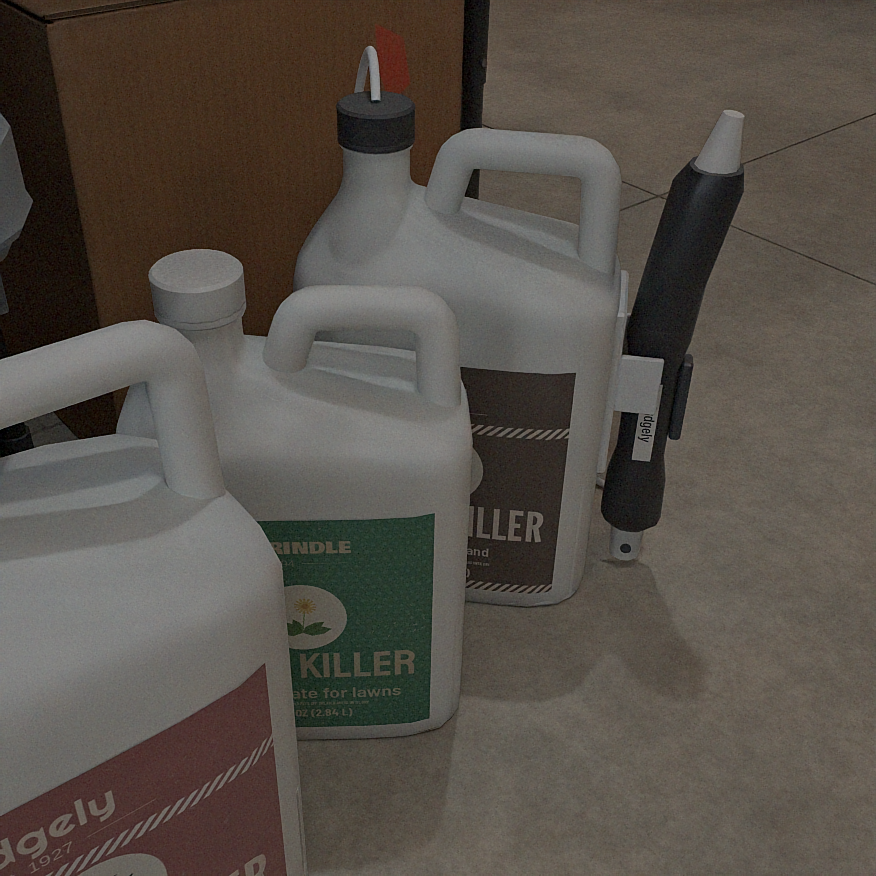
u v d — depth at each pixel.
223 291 0.519
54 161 0.709
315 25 0.757
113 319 0.762
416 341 0.555
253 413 0.537
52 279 0.801
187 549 0.411
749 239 1.248
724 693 0.695
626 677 0.704
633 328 0.670
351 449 0.536
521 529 0.710
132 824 0.421
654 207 1.316
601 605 0.757
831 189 1.372
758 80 1.730
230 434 0.534
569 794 0.630
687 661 0.716
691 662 0.716
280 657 0.445
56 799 0.388
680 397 0.697
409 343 0.641
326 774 0.638
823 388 0.992
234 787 0.453
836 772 0.646
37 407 0.376
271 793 0.479
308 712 0.639
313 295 0.535
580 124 1.549
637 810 0.622
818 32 1.966
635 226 1.271
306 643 0.605
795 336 1.068
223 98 0.737
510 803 0.625
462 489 0.565
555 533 0.713
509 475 0.685
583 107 1.608
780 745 0.662
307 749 0.653
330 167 0.822
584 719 0.675
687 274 0.634
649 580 0.779
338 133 0.630
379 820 0.614
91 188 0.706
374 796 0.627
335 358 0.578
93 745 0.388
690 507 0.848
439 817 0.616
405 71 0.826
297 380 0.551
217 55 0.720
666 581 0.779
